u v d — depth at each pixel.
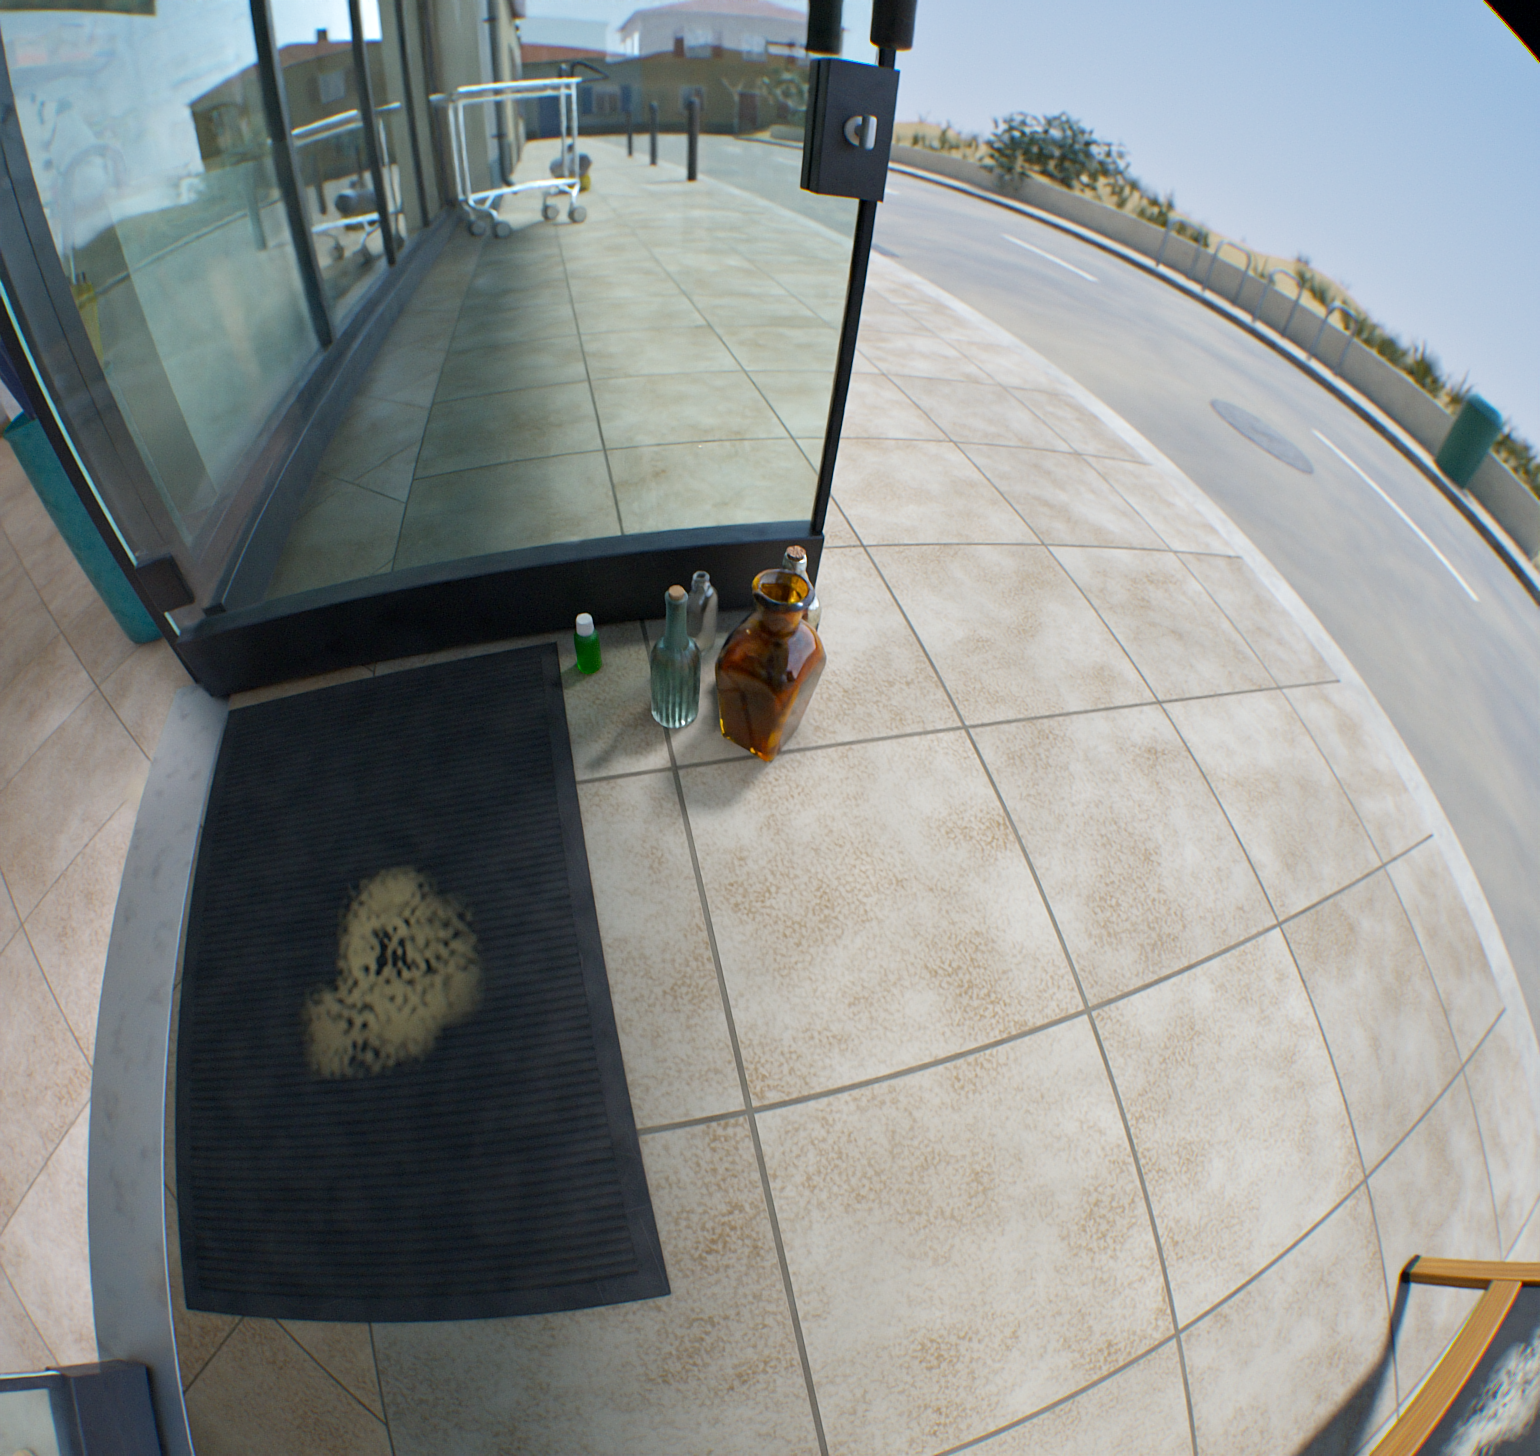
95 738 0.825
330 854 0.720
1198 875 0.719
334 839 0.731
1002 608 0.983
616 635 0.922
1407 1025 0.564
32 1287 0.385
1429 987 0.590
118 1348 0.377
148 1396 0.348
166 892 0.685
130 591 0.846
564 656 0.899
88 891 0.679
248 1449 0.350
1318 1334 0.365
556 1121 0.573
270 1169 0.522
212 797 0.762
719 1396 0.434
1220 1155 0.521
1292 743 0.855
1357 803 0.787
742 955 0.673
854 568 1.019
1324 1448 0.264
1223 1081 0.568
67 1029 0.573
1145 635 0.974
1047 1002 0.637
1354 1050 0.561
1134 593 1.040
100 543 0.754
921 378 1.531
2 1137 0.478
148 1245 0.454
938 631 0.944
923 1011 0.638
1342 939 0.653
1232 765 0.822
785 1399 0.431
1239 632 1.009
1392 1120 0.494
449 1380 0.430
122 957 0.632
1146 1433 0.357
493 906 0.692
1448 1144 0.446
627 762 0.802
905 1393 0.427
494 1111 0.575
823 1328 0.469
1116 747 0.832
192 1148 0.520
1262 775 0.814
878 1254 0.506
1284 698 0.916
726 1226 0.526
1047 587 1.024
